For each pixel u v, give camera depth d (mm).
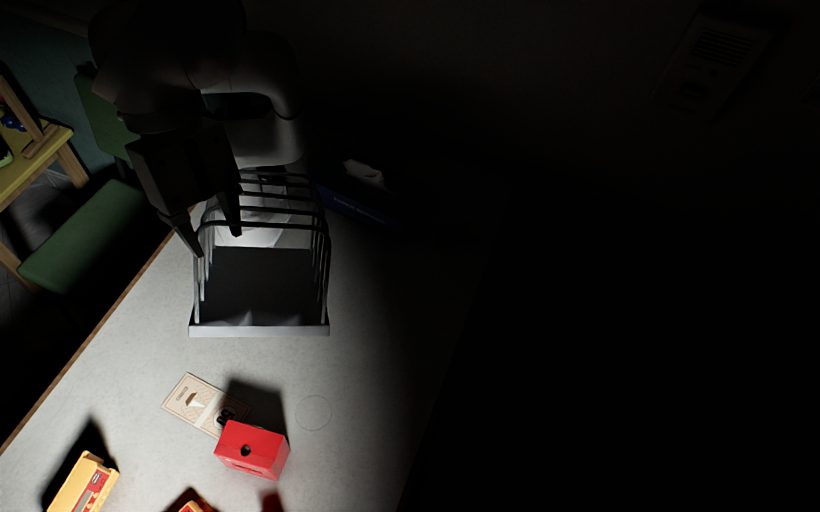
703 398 1779
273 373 965
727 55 872
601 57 986
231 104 1447
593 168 1195
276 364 975
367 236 1139
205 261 759
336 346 1002
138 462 869
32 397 1806
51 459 862
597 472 1818
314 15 1136
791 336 1388
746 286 1304
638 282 1434
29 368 1857
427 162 1263
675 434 1908
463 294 1082
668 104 977
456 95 1170
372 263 1104
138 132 515
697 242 1249
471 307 1069
